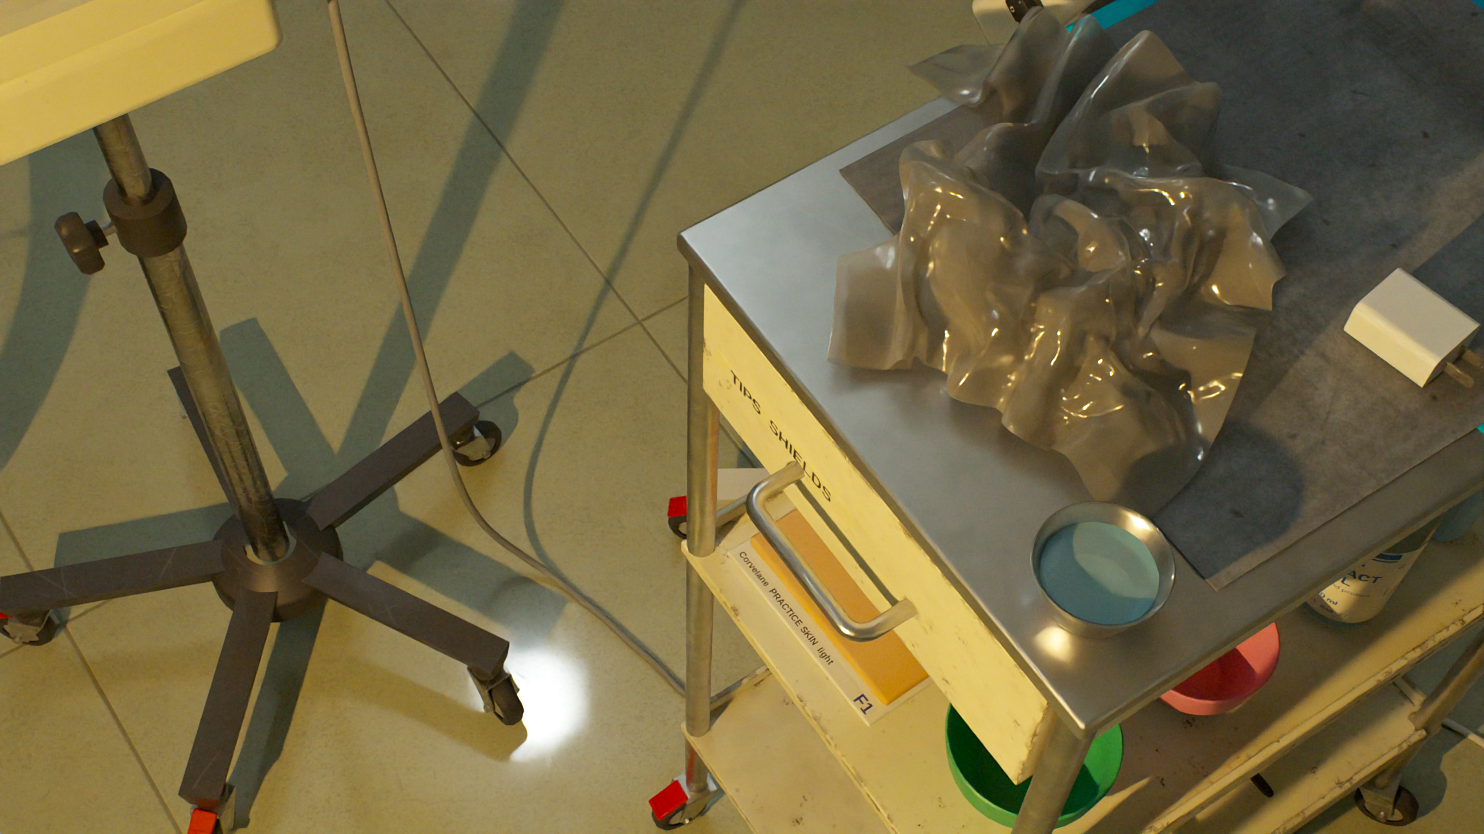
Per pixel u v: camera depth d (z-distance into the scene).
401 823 1.672
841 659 1.242
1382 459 0.945
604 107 2.098
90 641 1.754
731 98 2.110
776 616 1.261
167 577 1.672
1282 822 1.511
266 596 1.662
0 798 1.677
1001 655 0.912
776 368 0.977
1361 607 1.236
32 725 1.712
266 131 2.066
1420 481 0.941
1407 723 1.557
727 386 1.059
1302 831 1.693
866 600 1.255
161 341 1.923
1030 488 0.933
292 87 2.098
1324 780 1.530
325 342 1.928
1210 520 0.925
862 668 1.230
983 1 1.231
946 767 1.210
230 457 1.530
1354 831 1.695
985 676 0.942
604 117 2.091
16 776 1.688
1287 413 0.957
